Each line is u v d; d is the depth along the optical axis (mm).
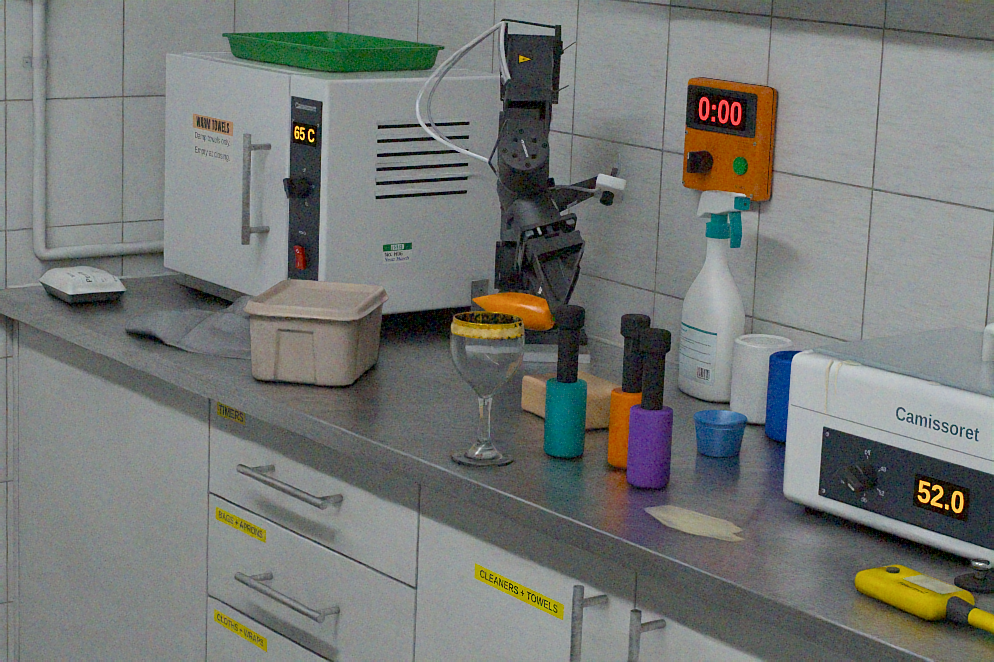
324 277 3195
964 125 2723
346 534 2817
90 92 3551
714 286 2927
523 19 3388
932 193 2773
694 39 3091
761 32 2986
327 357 2928
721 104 3008
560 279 2750
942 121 2750
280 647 2970
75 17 3513
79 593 3434
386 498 2738
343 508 2817
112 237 3621
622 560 2325
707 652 2293
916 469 2293
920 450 2289
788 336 2996
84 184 3574
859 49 2848
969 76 2710
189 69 3440
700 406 2918
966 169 2726
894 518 2322
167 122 3509
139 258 3657
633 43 3193
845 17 2863
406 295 3286
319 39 3555
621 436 2582
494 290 3382
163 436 3176
